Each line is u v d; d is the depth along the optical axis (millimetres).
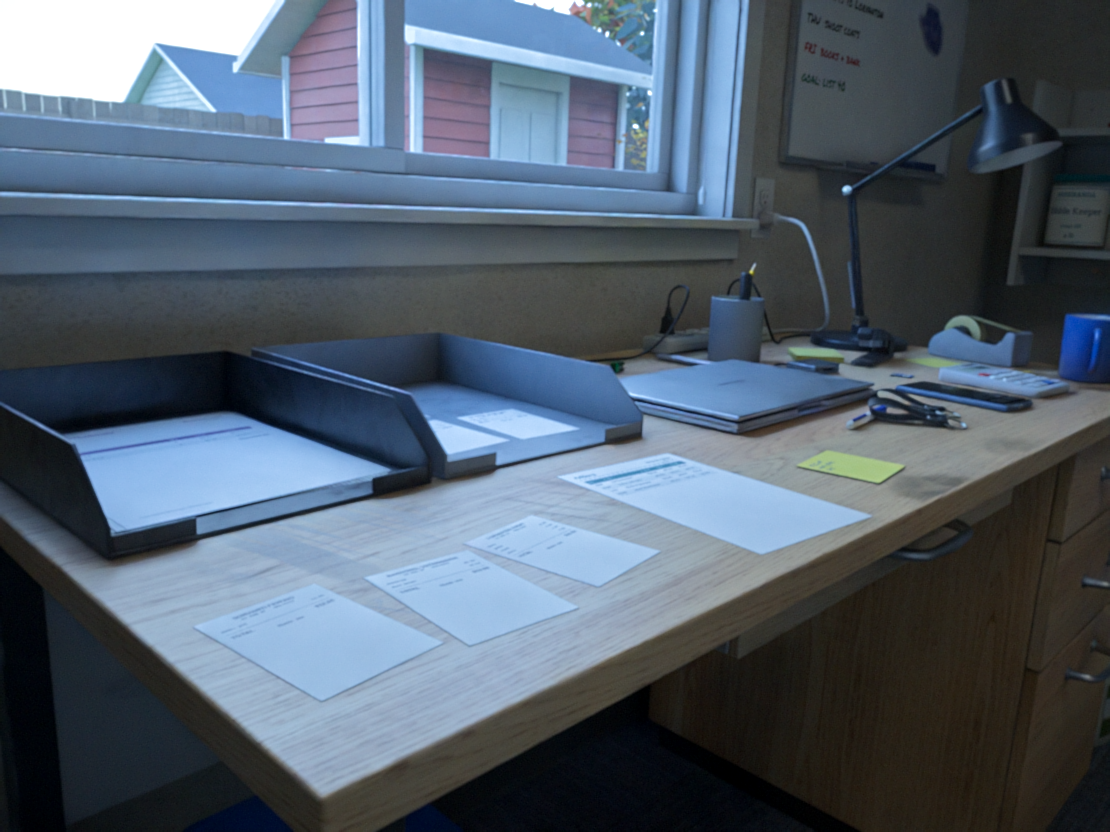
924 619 1283
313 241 1081
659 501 717
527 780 1569
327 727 393
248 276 1046
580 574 568
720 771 1595
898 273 2263
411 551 596
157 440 817
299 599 517
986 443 950
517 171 1449
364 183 1206
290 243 1060
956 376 1291
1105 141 2390
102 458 755
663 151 1697
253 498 670
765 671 1488
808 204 1897
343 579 548
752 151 1690
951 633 1258
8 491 683
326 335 1133
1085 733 1469
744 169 1682
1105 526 1300
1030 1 2530
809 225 1915
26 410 826
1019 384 1232
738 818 1495
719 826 1474
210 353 943
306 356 1023
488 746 408
